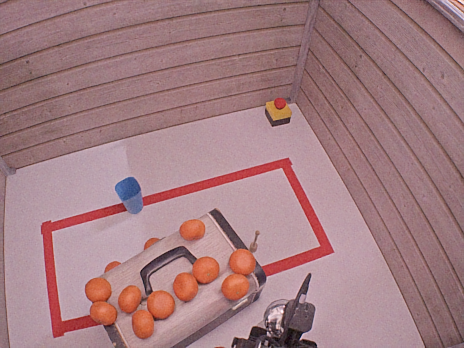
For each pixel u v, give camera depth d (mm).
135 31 793
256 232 799
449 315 634
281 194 986
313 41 958
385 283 837
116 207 951
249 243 901
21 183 988
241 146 1081
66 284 821
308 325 488
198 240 701
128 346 576
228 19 852
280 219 942
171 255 665
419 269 730
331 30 850
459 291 596
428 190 654
